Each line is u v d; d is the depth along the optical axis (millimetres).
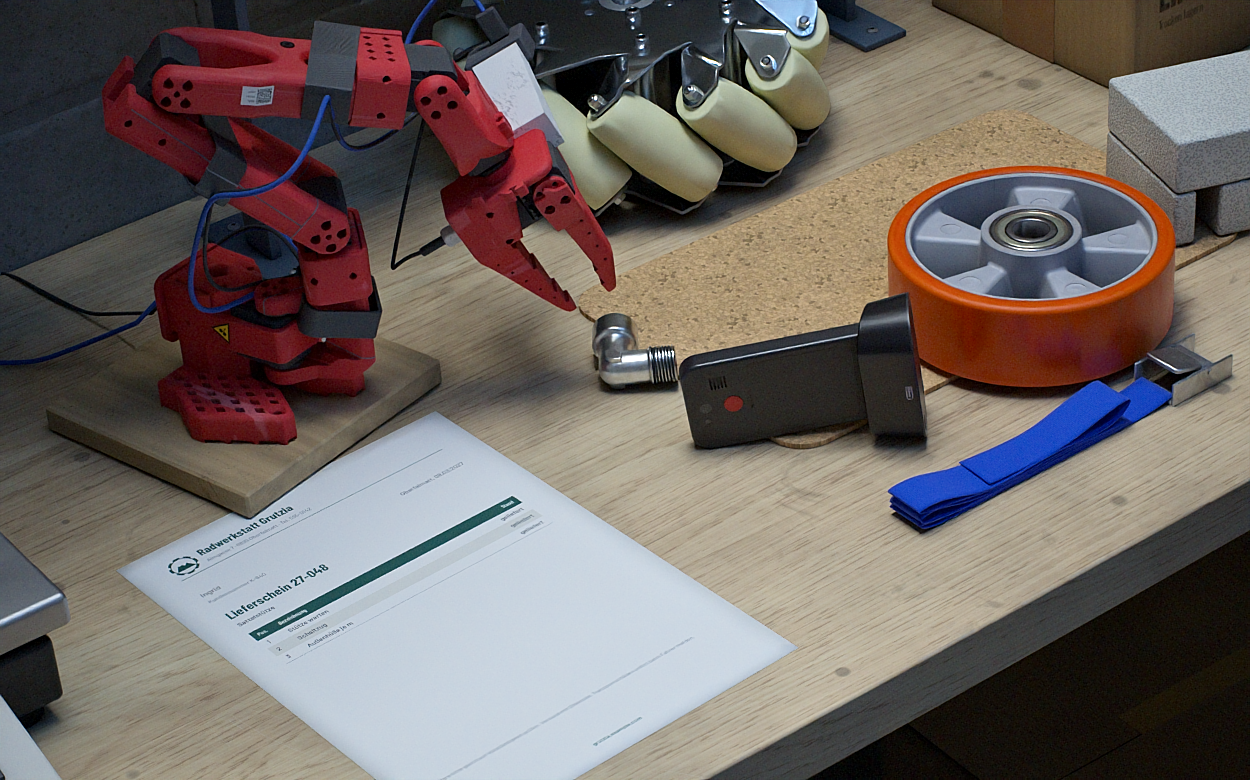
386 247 1890
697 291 1818
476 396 1747
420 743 1498
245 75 1581
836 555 1602
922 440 1683
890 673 1520
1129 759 2244
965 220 1805
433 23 2020
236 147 1615
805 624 1556
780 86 1872
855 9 2088
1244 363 1725
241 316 1693
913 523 1621
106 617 1598
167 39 1598
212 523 1661
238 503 1659
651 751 1482
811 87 1896
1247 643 2346
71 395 1745
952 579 1579
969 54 2050
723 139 1860
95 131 1895
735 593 1581
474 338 1798
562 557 1616
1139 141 1834
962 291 1696
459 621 1576
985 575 1580
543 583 1598
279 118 1977
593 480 1672
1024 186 1802
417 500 1667
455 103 1617
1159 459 1654
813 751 1505
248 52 1615
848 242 1853
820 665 1528
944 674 1543
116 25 1872
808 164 1941
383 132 2012
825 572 1591
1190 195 1807
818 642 1544
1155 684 2313
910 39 2073
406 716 1516
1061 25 2009
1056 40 2019
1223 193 1814
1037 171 1800
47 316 1849
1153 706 2292
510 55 1692
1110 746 2258
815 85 1902
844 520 1627
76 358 1808
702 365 1655
